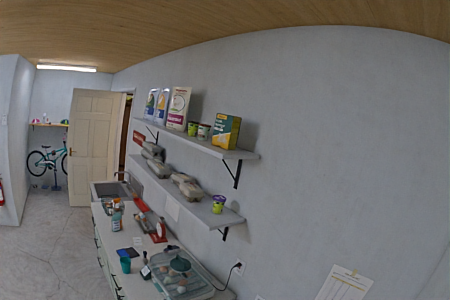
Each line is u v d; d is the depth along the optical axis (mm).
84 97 2801
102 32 1241
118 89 3345
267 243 996
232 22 1003
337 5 562
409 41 474
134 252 1322
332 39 746
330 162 783
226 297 1096
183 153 1576
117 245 1336
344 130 738
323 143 808
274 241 966
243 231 1119
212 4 814
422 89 471
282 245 930
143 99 2277
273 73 993
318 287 758
